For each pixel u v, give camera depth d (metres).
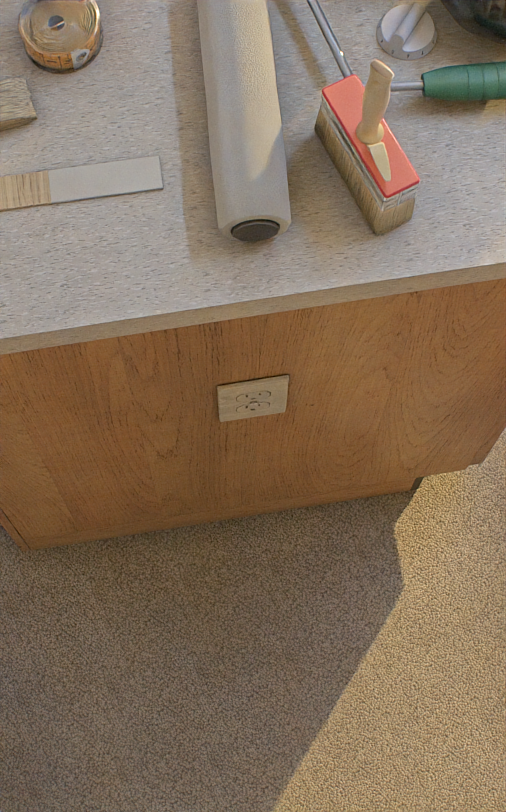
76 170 1.194
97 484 1.744
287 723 1.980
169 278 1.173
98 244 1.181
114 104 1.213
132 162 1.196
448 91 1.185
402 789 1.957
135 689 1.992
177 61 1.224
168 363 1.353
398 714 1.983
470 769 1.963
